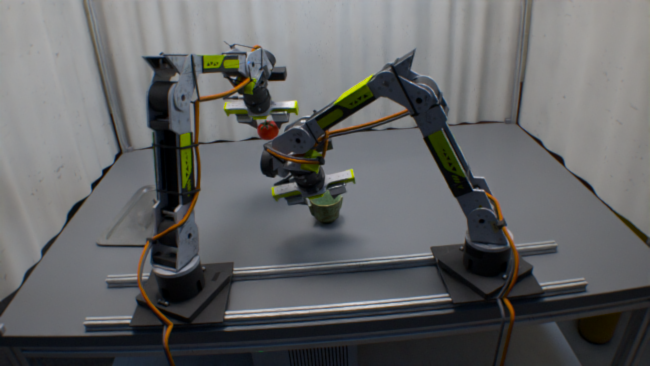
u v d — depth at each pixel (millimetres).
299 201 1063
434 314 879
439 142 816
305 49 1587
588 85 1213
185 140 834
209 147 1686
